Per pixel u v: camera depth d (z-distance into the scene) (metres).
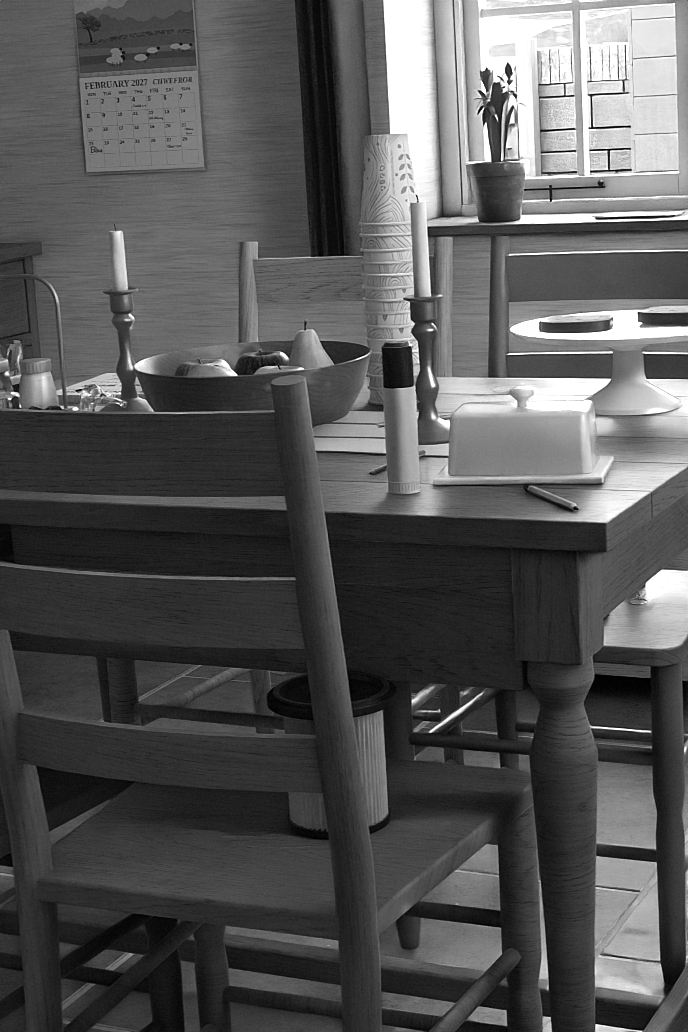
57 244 4.518
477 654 1.931
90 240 4.478
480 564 1.909
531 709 3.736
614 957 2.666
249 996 2.213
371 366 2.522
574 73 4.218
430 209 4.321
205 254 4.361
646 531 2.112
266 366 2.323
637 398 2.350
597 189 4.244
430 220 4.277
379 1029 1.734
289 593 1.630
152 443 1.611
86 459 1.639
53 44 4.412
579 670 1.881
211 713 2.802
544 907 1.953
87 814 3.318
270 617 1.638
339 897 1.708
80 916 2.664
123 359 2.522
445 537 1.848
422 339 2.219
